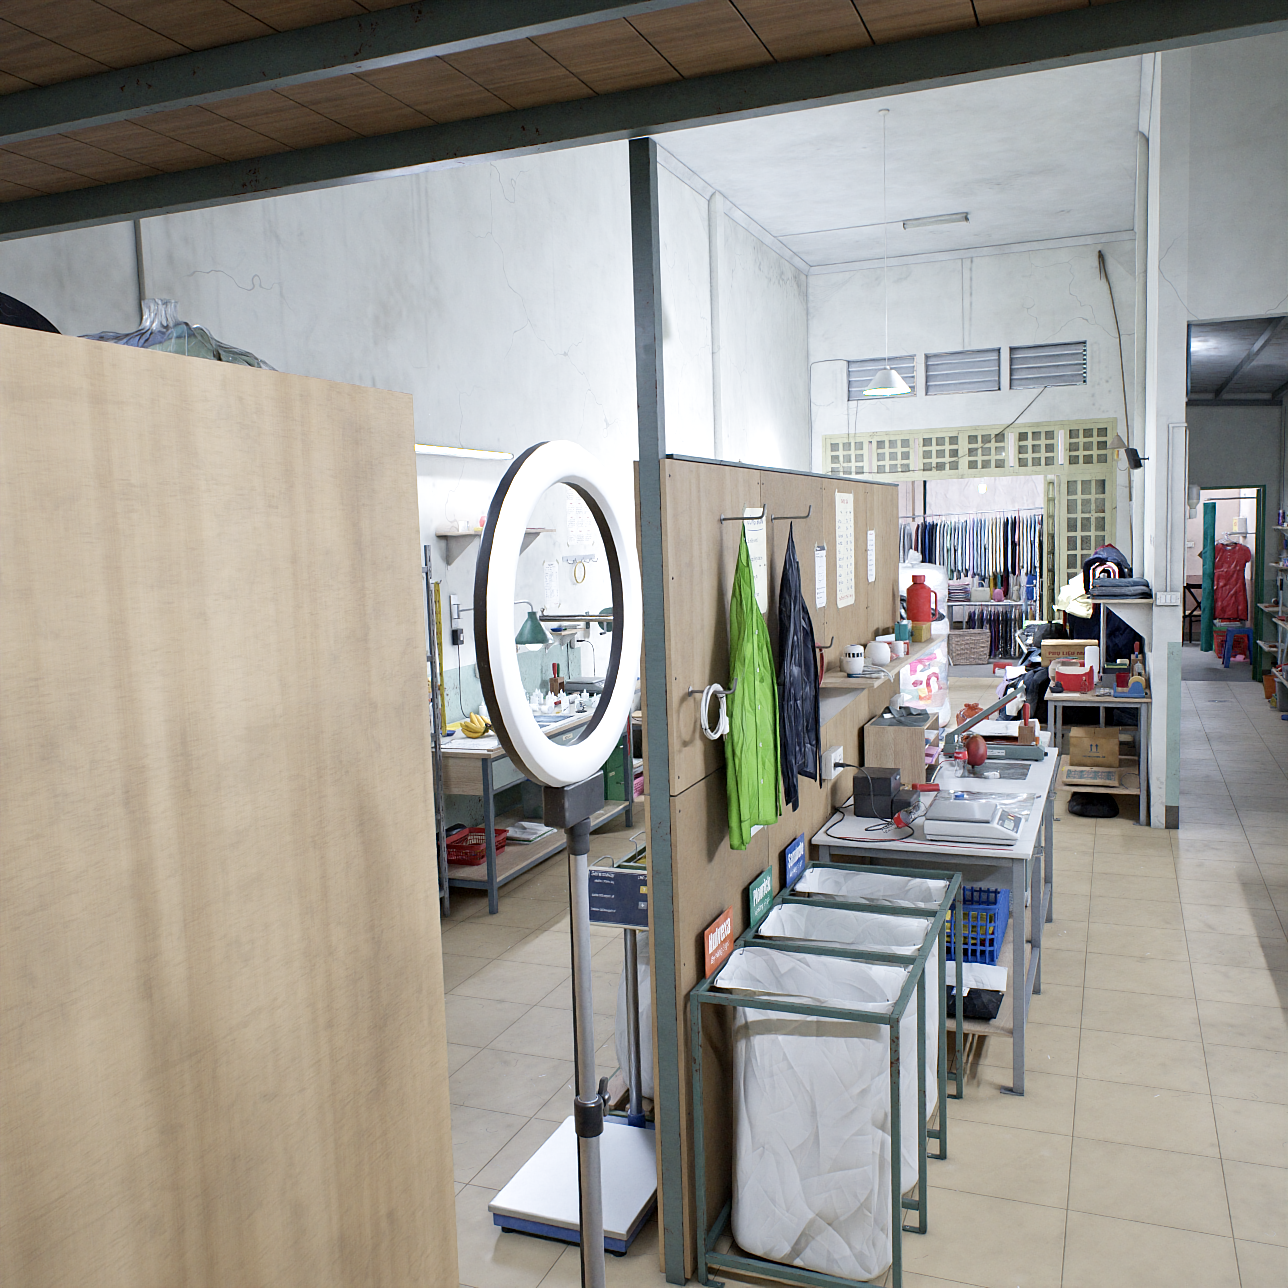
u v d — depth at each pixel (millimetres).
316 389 1529
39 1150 1145
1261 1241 2984
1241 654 15084
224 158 2901
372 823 1653
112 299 4349
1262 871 6032
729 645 3117
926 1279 2877
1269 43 6285
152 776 1275
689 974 2847
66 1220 1176
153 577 1274
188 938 1327
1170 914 5432
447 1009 4610
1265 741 9405
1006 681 8729
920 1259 2956
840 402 13936
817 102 2421
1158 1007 4415
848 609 4488
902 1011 2679
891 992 2897
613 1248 2994
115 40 2204
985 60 2272
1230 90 6375
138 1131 1261
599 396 8423
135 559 1250
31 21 2113
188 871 1326
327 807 1559
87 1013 1197
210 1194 1363
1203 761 8729
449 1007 4629
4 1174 1109
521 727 1047
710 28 2235
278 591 1464
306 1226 1526
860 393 13923
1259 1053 4015
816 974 3024
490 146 2670
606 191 8505
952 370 13490
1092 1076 3889
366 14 2122
